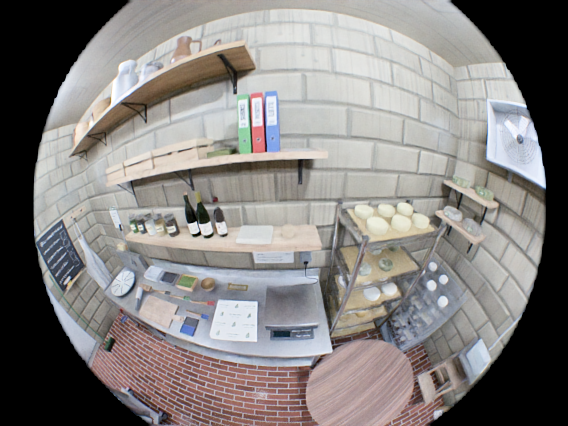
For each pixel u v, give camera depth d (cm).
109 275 107.8
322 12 43.6
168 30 33.1
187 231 94.6
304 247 81.5
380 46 52.2
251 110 55.1
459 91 52.1
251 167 85.5
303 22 48.4
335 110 73.1
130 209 94.0
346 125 76.4
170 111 67.6
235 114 72.9
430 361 60.3
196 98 66.7
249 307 91.5
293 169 86.6
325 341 67.8
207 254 111.6
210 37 49.1
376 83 64.6
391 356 68.6
